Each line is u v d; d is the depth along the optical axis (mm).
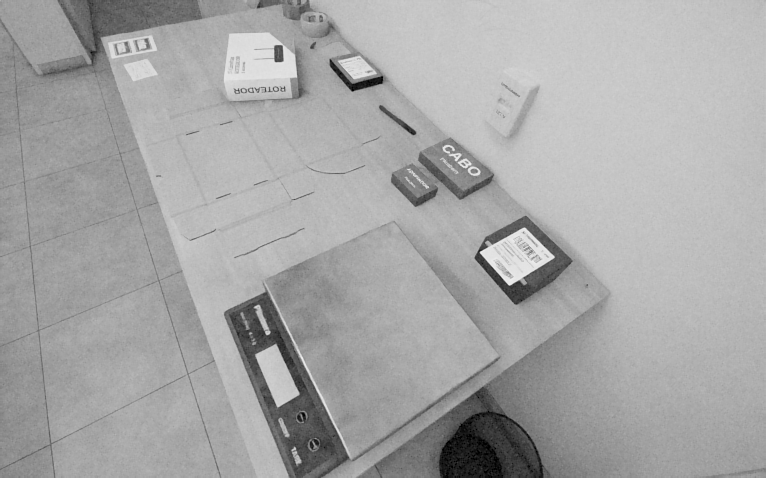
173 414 1284
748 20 418
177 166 828
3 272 1555
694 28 464
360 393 513
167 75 1038
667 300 632
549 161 730
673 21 479
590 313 790
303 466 478
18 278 1543
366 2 1053
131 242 1685
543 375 1019
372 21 1065
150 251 1664
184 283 1582
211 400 1319
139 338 1431
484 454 1271
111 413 1272
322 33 1211
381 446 532
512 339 642
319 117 964
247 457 1224
